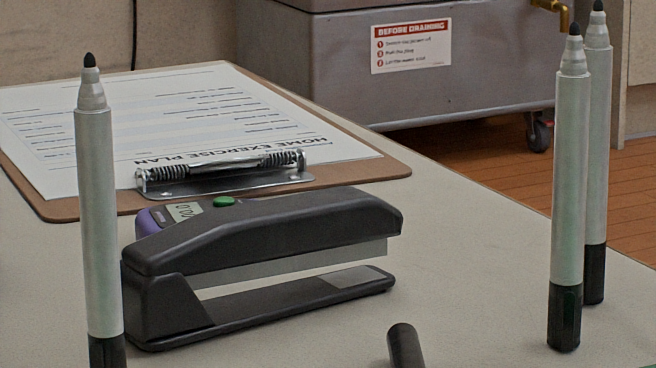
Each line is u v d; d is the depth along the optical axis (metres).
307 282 0.754
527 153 3.666
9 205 0.893
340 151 0.981
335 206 0.728
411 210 0.880
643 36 3.639
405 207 0.886
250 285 0.769
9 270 0.790
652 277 0.775
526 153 3.667
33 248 0.822
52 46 3.592
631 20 3.611
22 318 0.728
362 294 0.749
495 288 0.763
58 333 0.711
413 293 0.757
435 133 3.839
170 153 0.979
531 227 0.851
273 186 0.915
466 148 3.710
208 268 0.695
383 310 0.737
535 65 3.560
